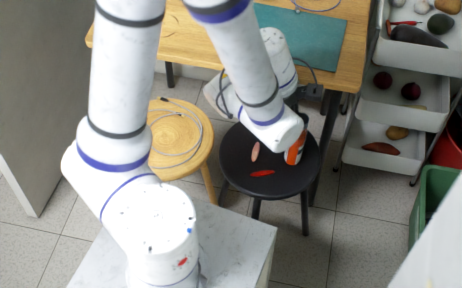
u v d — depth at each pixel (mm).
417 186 2164
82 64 2108
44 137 1957
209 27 852
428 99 1936
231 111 1289
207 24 845
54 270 1949
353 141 2161
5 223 2056
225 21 834
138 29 913
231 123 2340
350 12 1654
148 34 932
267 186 1634
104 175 1121
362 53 1554
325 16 1636
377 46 1617
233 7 813
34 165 1935
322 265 1968
